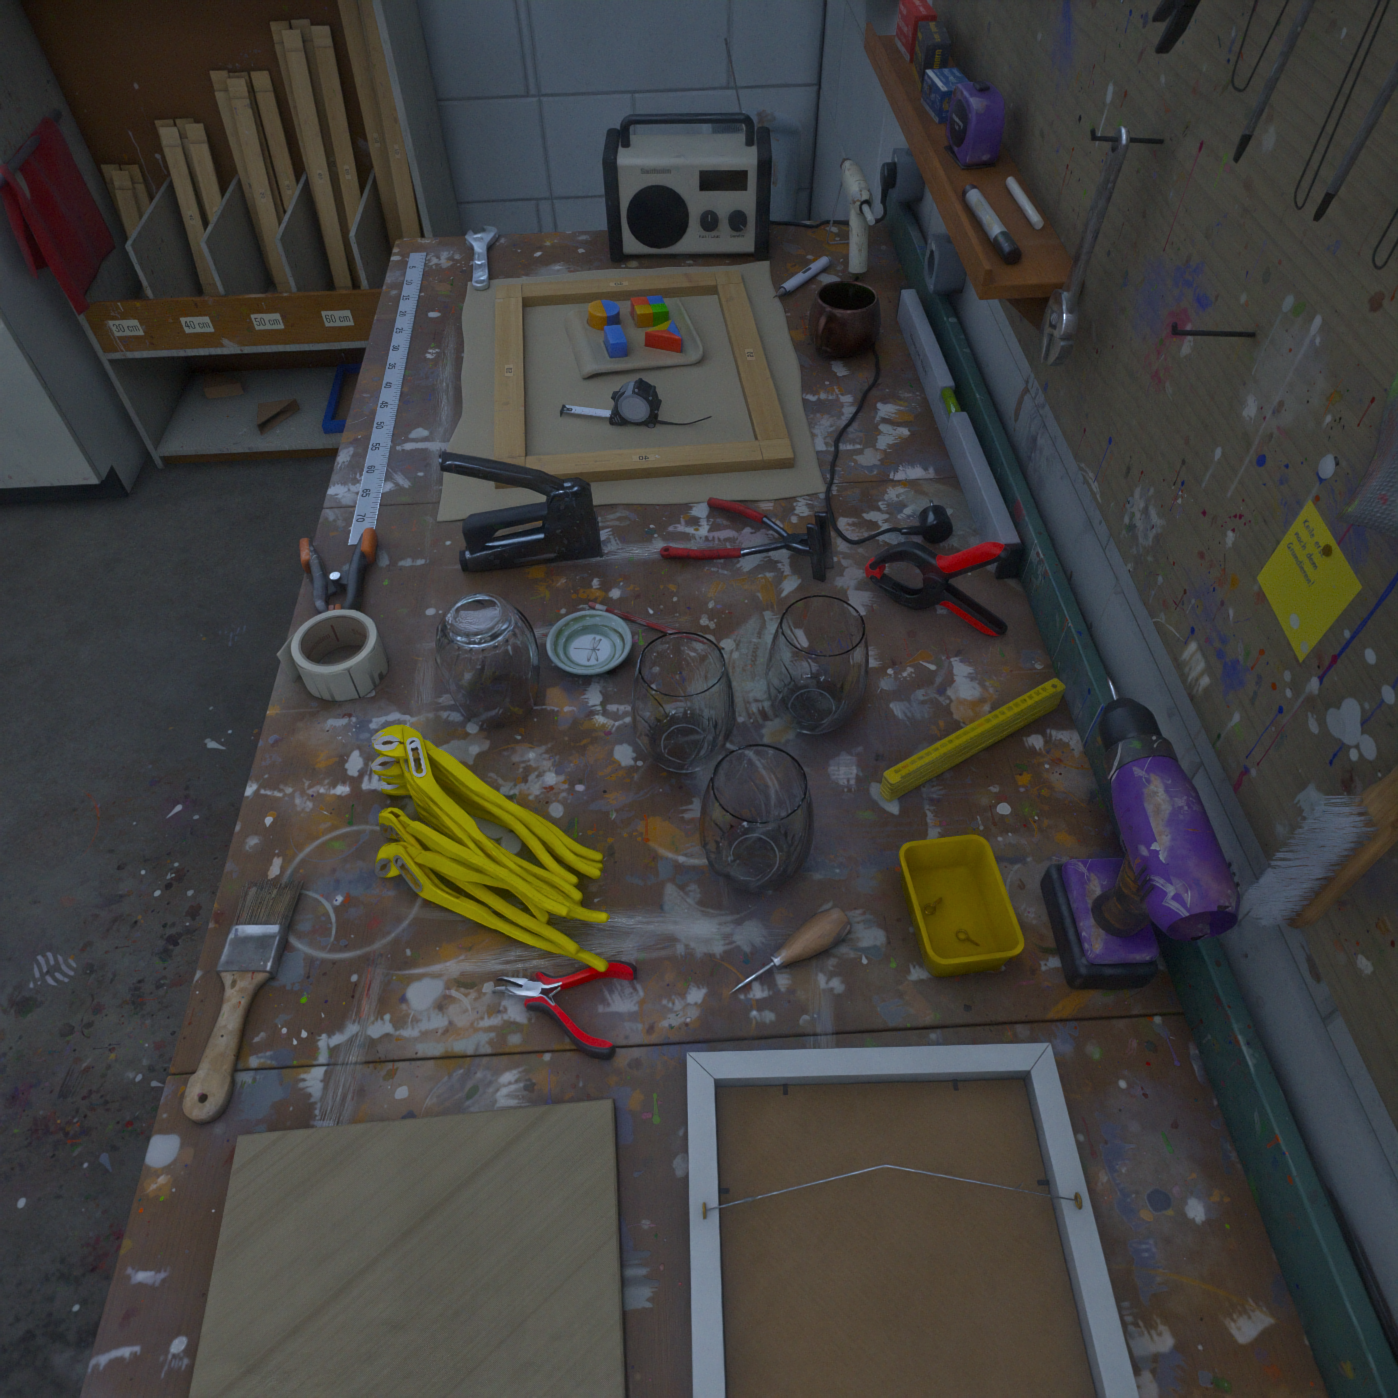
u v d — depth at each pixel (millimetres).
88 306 2343
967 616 1129
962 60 1280
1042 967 886
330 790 1019
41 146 2258
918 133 1142
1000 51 1146
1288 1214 720
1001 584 1190
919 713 1069
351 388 2881
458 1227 744
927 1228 747
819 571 1183
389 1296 717
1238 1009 788
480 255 1697
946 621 1154
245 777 2103
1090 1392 682
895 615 1161
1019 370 1246
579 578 1209
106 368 2525
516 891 870
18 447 2472
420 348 1536
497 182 2610
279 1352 696
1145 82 823
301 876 956
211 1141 804
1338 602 621
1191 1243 746
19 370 2310
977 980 879
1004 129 1146
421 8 2300
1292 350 653
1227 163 715
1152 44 809
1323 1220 692
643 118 1562
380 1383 684
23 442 2461
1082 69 938
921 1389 684
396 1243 738
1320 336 625
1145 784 750
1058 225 1011
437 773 973
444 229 2449
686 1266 742
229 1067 830
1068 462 1103
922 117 1203
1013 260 973
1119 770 777
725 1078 802
